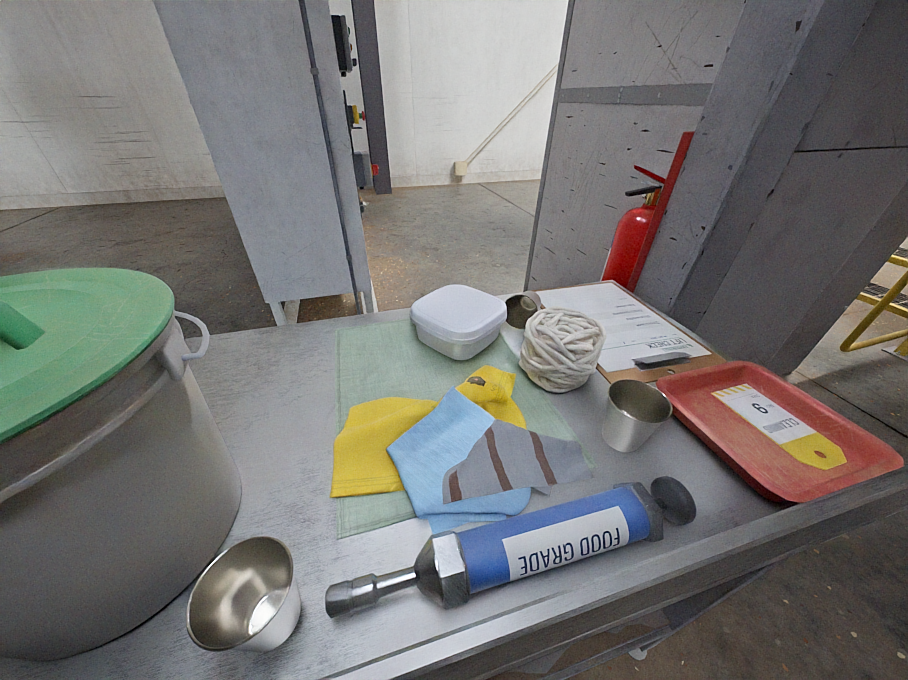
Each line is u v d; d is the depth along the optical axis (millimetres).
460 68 4896
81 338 221
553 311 515
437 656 203
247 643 229
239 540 340
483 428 436
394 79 4763
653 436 445
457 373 543
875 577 1054
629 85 1138
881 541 1139
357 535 344
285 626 260
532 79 5224
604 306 713
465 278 2785
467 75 4968
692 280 889
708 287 924
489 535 298
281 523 353
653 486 359
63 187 4479
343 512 361
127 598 260
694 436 445
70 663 266
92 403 190
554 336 462
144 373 228
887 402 1659
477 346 561
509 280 2756
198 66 1271
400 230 3784
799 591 1023
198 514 296
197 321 312
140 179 4646
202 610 244
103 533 224
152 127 4375
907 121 1010
